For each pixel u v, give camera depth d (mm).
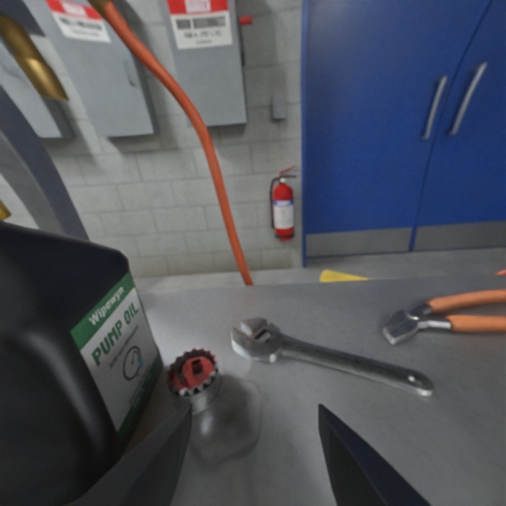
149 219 2051
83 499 69
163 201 1982
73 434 191
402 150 1914
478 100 1794
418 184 2016
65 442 192
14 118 343
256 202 1958
